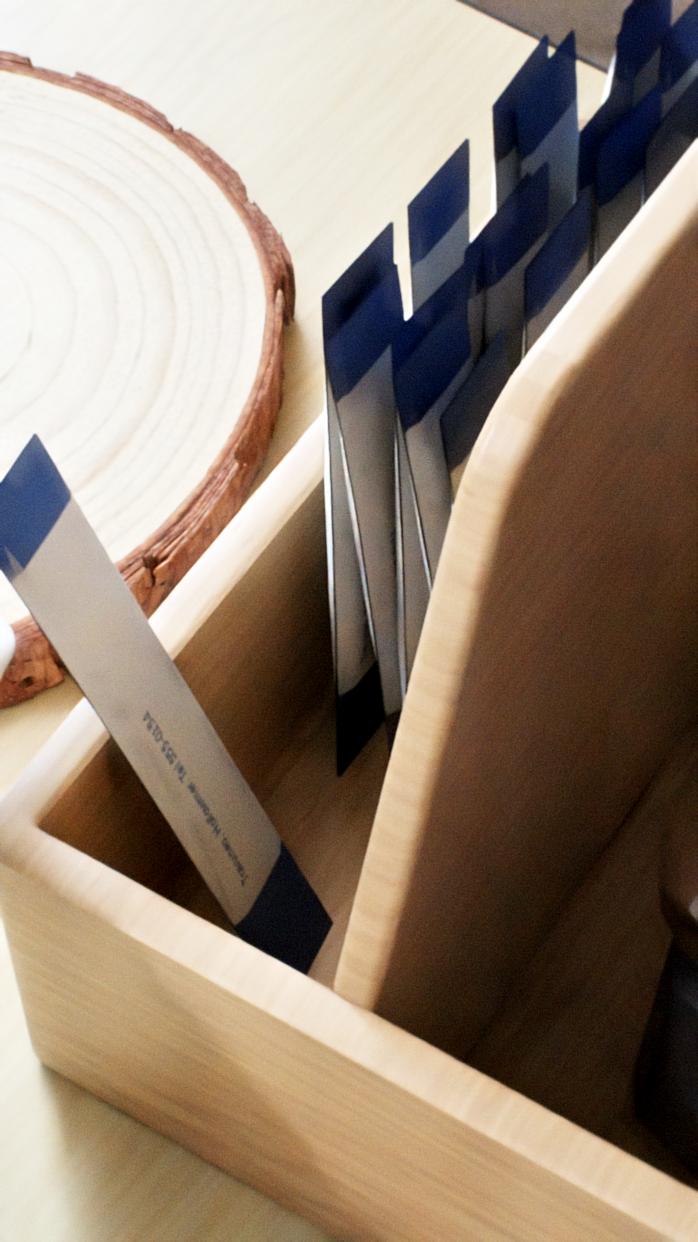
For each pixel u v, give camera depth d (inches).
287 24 21.49
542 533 12.20
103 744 14.23
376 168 20.42
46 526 13.42
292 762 16.68
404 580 14.83
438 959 13.83
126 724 14.01
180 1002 13.75
